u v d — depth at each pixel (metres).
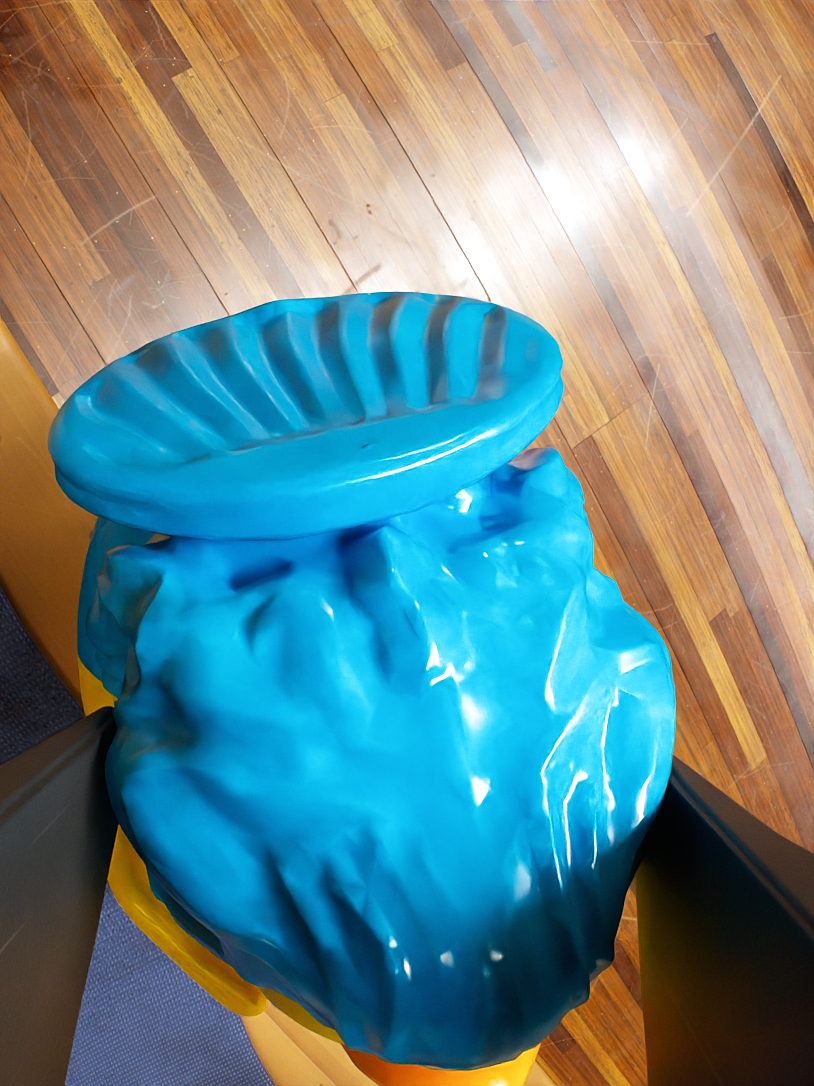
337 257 1.123
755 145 1.333
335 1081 0.282
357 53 1.096
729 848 0.085
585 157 1.227
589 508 1.293
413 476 0.098
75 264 1.013
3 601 0.228
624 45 1.230
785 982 0.069
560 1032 1.405
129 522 0.101
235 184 1.067
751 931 0.077
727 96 1.305
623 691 0.100
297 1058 0.276
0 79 0.946
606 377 1.279
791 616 1.461
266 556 0.102
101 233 1.019
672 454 1.334
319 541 0.101
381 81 1.112
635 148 1.255
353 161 1.114
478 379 0.112
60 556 0.233
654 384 1.309
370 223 1.132
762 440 1.395
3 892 0.077
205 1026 0.261
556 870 0.089
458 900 0.087
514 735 0.093
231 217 1.071
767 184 1.349
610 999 1.433
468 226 1.179
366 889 0.088
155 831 0.092
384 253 1.144
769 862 0.080
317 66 1.080
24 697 0.233
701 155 1.297
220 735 0.092
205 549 0.103
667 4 1.249
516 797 0.091
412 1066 0.119
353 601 0.095
